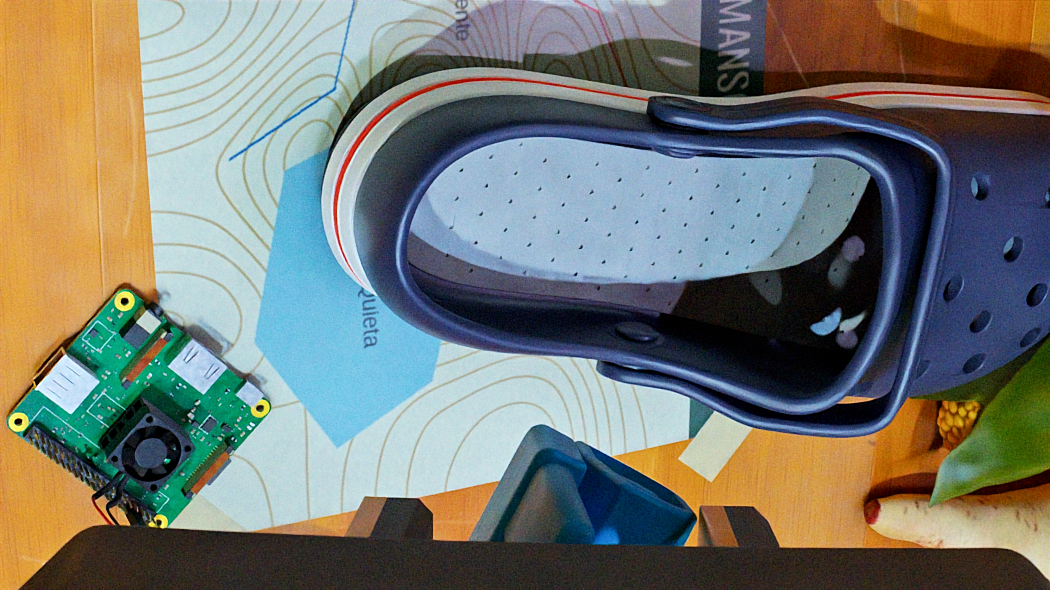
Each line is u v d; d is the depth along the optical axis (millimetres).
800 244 599
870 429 557
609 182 557
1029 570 165
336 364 560
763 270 595
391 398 573
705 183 574
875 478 685
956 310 594
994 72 659
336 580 155
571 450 228
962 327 602
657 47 586
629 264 568
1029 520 690
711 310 589
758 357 593
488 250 542
